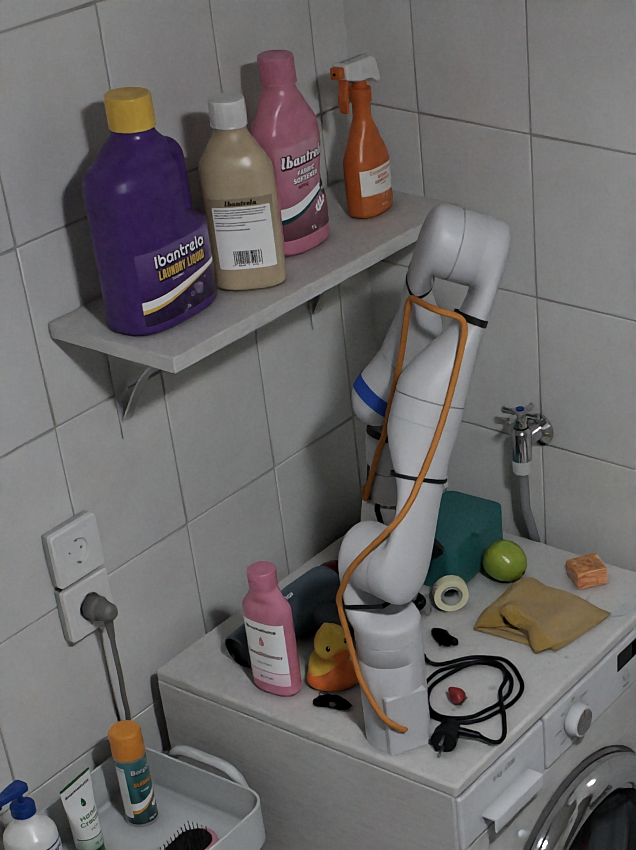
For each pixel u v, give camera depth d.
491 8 2.437
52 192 2.195
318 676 2.509
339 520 2.941
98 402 2.372
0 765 2.413
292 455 2.780
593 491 2.797
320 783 2.502
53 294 2.246
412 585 2.253
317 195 2.421
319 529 2.898
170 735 2.644
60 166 2.194
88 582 2.427
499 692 2.500
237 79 2.421
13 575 2.329
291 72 2.310
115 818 2.559
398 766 2.386
